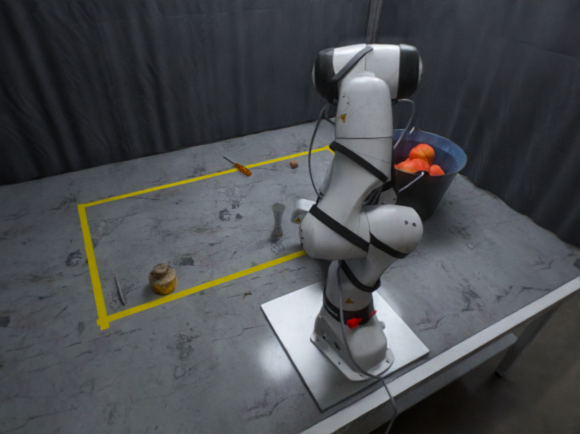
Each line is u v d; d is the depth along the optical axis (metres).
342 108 0.698
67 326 0.990
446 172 1.364
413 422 1.524
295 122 1.951
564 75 1.181
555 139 1.244
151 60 1.459
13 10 1.187
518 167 1.397
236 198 1.446
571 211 1.269
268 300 1.075
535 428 1.520
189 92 1.598
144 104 1.537
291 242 1.265
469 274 1.177
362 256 0.761
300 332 0.982
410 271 1.179
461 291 1.123
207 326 1.003
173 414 0.827
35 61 1.289
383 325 0.940
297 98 1.870
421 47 1.614
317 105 1.954
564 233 1.299
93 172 1.555
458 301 1.094
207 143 1.948
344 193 0.717
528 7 1.209
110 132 1.546
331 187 0.746
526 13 1.220
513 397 1.616
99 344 0.952
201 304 1.057
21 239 1.237
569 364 1.744
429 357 0.953
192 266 1.167
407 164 1.220
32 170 1.493
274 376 0.901
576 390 1.648
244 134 1.838
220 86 1.647
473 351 0.991
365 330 0.882
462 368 1.461
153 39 1.416
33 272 1.129
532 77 1.254
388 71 0.723
